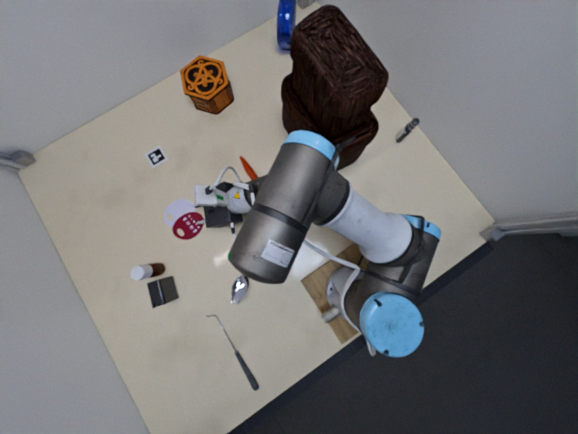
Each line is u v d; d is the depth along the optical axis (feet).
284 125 1.689
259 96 1.812
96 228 1.649
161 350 1.525
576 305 3.787
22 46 1.212
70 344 1.347
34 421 1.033
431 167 1.725
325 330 1.547
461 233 1.650
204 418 1.464
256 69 1.849
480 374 3.624
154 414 1.467
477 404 3.558
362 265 1.579
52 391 1.149
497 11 1.013
